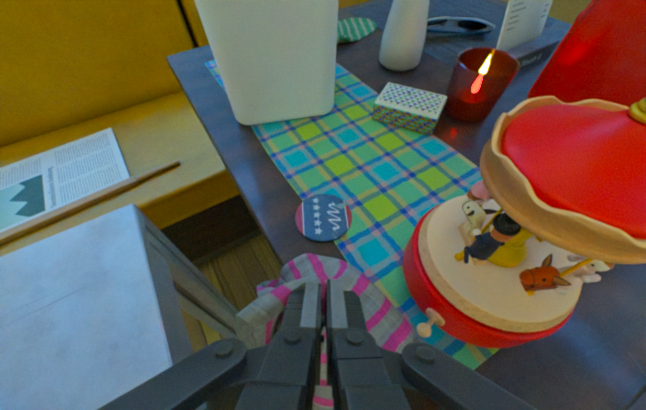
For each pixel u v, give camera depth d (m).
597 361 0.197
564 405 0.183
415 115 0.331
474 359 0.200
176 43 0.862
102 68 0.809
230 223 0.921
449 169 0.310
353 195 0.293
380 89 0.411
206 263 1.066
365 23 0.545
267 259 1.067
